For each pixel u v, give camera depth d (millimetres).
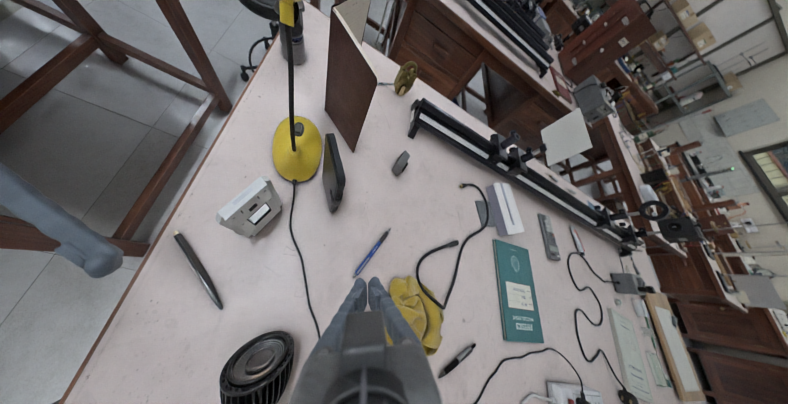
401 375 113
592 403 529
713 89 3689
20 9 916
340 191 297
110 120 939
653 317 899
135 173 923
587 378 607
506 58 1110
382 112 560
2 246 468
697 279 2170
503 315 525
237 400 216
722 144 3455
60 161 833
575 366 599
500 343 502
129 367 244
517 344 526
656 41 3175
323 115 472
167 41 1148
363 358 105
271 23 1084
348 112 400
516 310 544
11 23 890
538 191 714
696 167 3642
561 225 814
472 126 741
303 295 347
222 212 229
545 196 730
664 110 4192
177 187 974
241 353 266
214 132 1116
